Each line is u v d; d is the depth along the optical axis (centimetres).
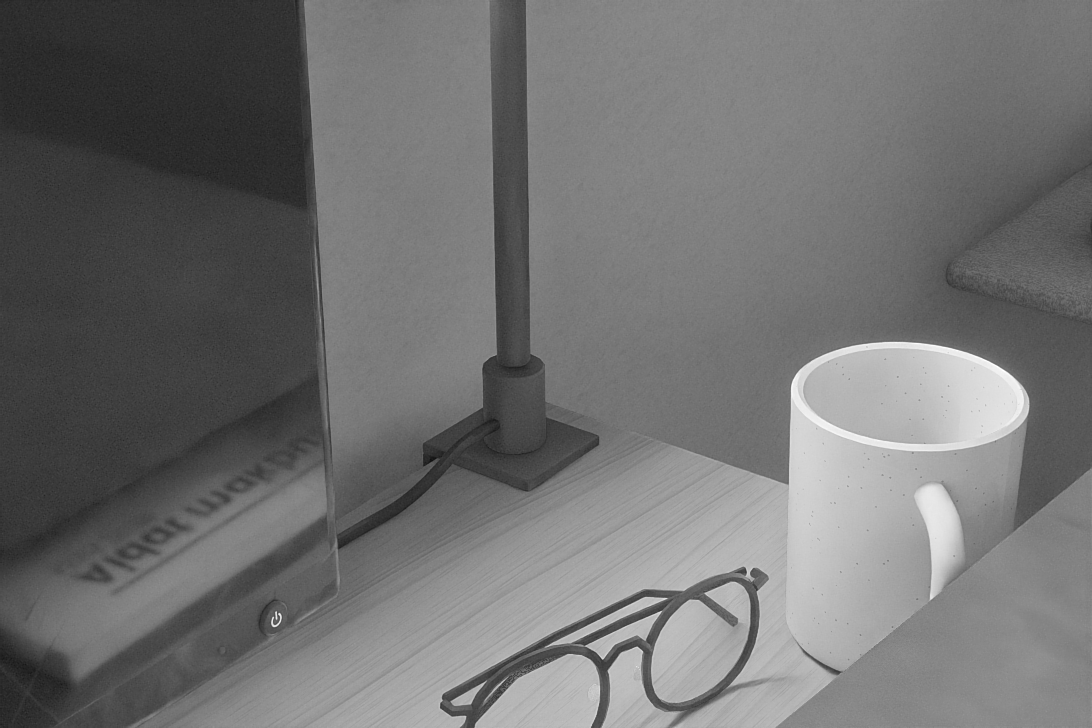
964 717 57.3
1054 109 142.8
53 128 46.8
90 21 46.8
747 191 111.0
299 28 52.5
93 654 52.4
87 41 46.9
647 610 69.4
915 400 74.4
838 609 70.7
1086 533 66.0
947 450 66.9
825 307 122.3
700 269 109.2
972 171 134.3
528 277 83.0
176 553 53.9
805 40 111.8
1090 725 56.9
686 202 106.2
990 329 144.0
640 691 71.3
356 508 82.6
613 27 96.6
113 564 52.1
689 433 112.9
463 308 92.9
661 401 109.5
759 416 119.1
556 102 94.5
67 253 48.1
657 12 99.3
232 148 51.6
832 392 73.5
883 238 126.2
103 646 52.6
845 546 69.4
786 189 114.5
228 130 51.3
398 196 87.0
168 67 49.1
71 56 46.6
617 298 103.2
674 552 79.4
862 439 67.4
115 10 47.3
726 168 108.6
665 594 71.8
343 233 84.8
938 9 123.9
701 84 104.3
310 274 55.3
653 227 104.2
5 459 48.2
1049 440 159.6
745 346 115.5
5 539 48.9
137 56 48.2
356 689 71.5
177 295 51.4
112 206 48.9
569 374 101.5
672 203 105.1
